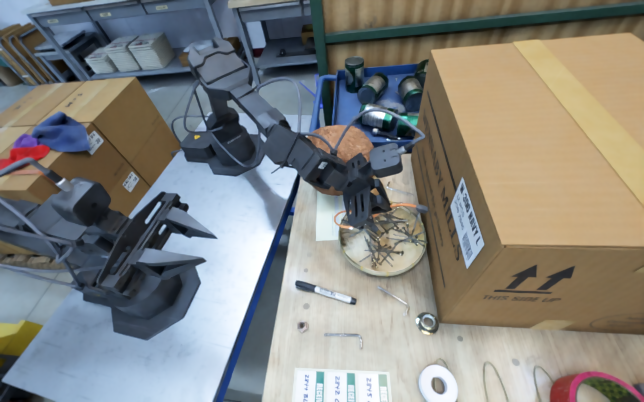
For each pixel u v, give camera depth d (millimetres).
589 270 315
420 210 564
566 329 487
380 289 579
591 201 307
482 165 359
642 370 446
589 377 406
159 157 1903
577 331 489
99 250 392
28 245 517
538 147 367
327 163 463
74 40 3153
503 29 1004
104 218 363
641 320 421
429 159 587
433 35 1040
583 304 393
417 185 711
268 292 1499
